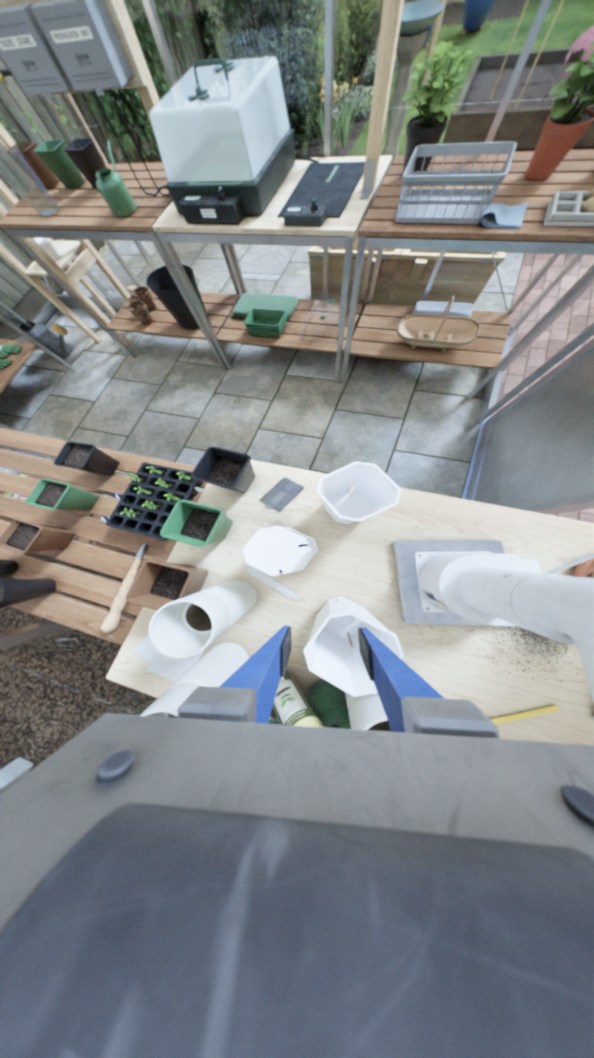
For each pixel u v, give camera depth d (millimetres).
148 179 1070
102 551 595
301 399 1606
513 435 1123
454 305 1311
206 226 922
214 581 449
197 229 934
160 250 1044
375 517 451
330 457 1468
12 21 667
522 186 805
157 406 1714
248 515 478
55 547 575
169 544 582
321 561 439
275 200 924
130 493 576
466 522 433
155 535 539
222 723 58
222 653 377
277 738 53
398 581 413
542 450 912
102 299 1866
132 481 584
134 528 549
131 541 595
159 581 402
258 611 427
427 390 1528
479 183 693
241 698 70
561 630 189
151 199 1014
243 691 73
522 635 377
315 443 1505
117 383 1814
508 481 1037
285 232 880
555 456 842
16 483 679
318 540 450
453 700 68
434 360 1297
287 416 1581
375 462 1429
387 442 1457
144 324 1601
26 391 1889
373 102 705
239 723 58
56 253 1439
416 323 1305
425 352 1317
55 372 1915
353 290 1022
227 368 1749
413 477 1381
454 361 1283
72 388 1847
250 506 483
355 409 1544
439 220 785
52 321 2067
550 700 352
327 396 1592
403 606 393
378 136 759
